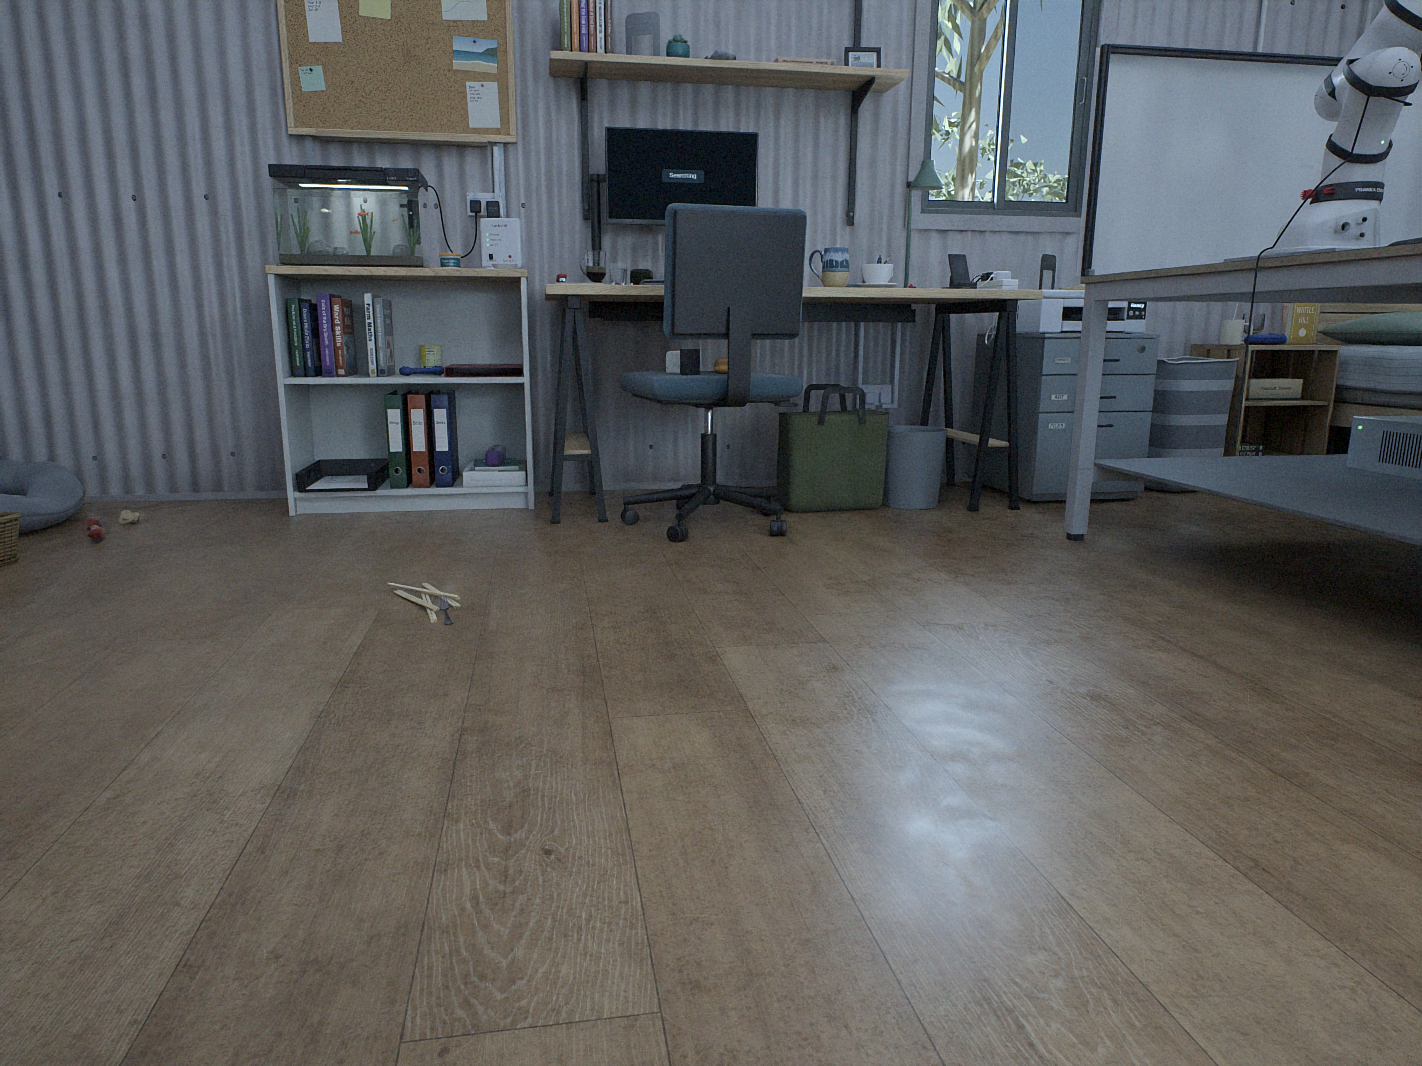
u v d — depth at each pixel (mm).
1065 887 1041
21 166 3080
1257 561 2530
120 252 3186
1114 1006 858
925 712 1518
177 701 1551
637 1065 787
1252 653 1804
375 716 1494
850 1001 863
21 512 2723
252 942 942
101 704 1538
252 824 1167
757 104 3428
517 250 3168
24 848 1111
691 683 1639
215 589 2219
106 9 3034
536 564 2467
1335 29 3738
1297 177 2734
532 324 3458
